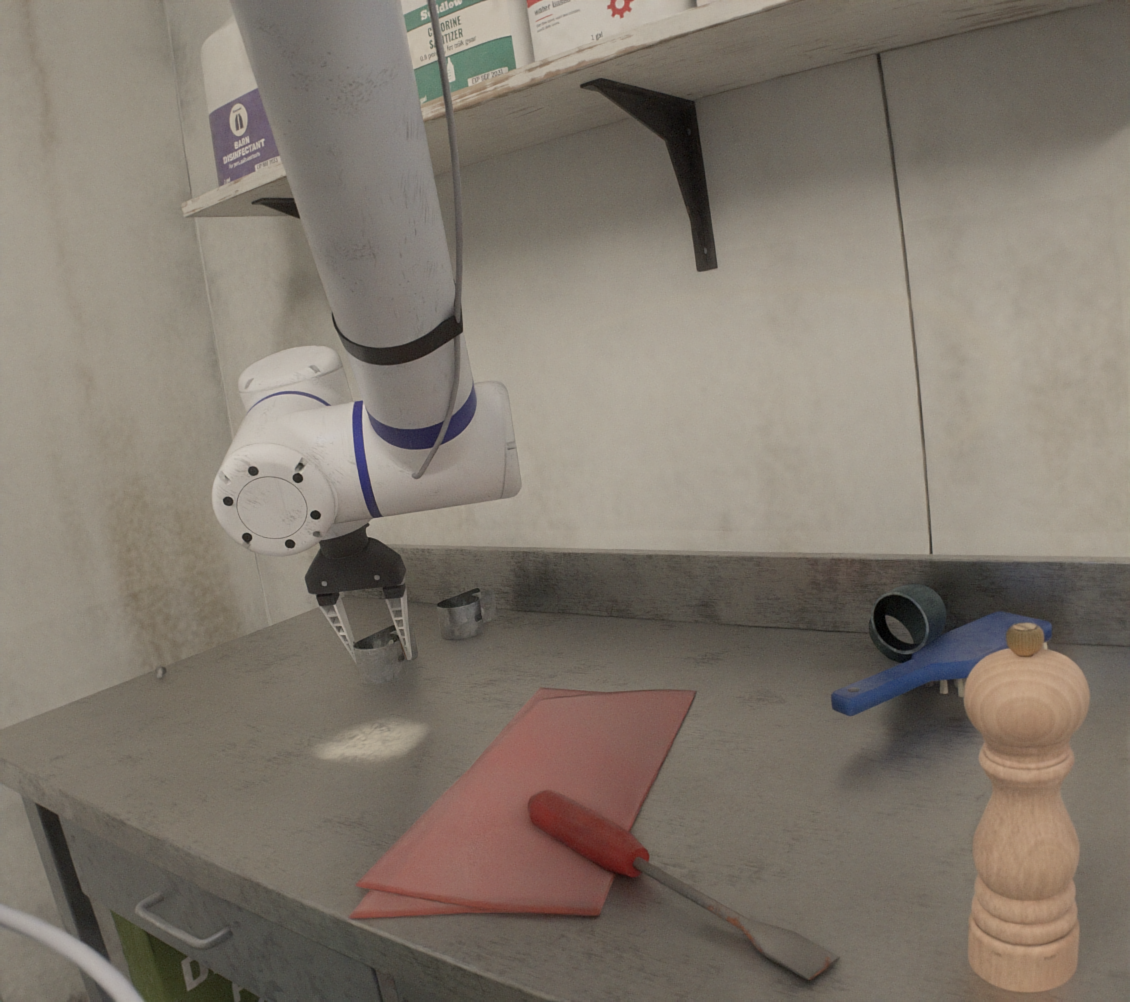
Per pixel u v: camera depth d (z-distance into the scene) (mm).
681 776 703
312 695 1002
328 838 680
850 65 847
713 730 775
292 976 694
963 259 831
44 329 1297
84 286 1345
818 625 972
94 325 1360
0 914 174
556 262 1099
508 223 1127
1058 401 808
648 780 700
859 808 613
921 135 825
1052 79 746
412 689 980
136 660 1412
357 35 446
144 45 1407
